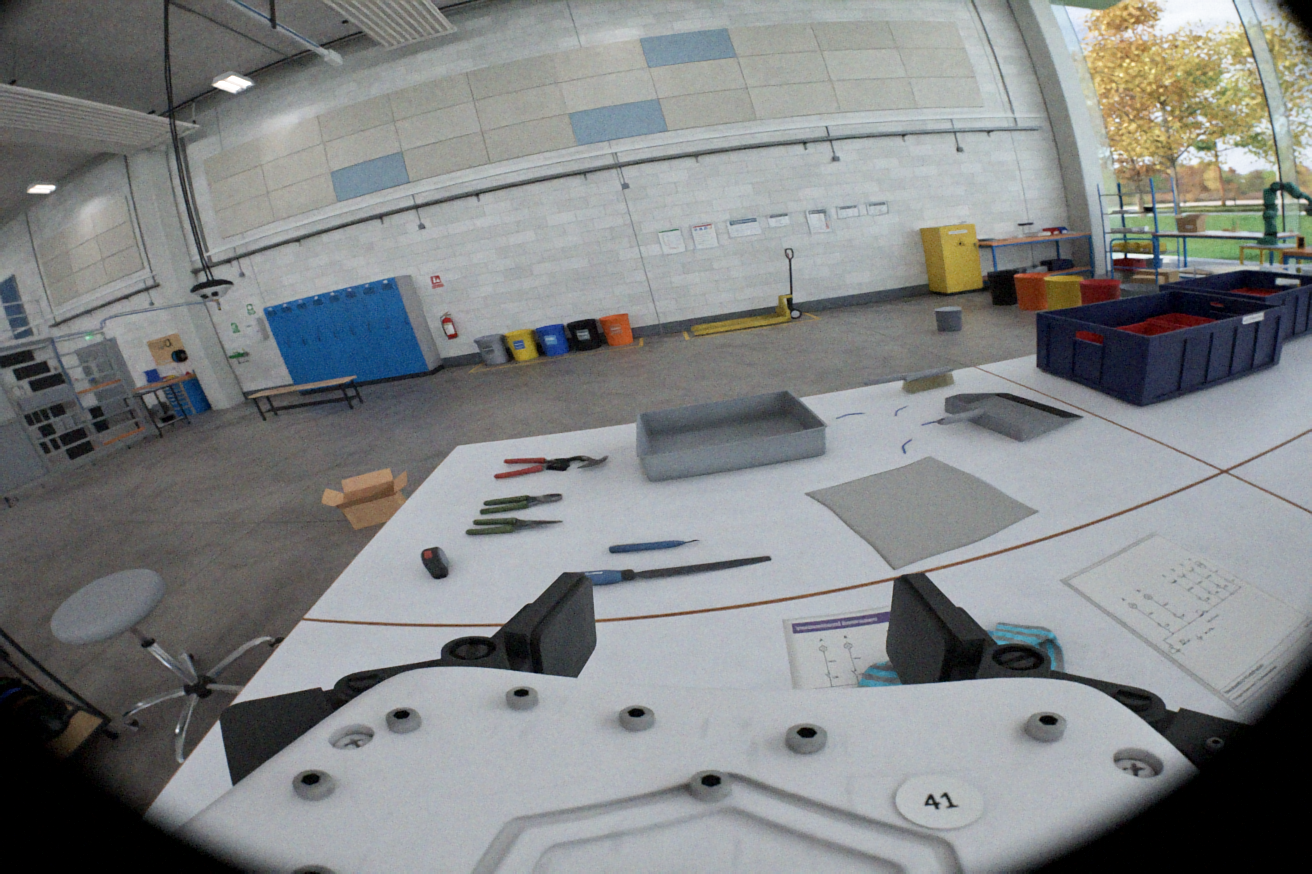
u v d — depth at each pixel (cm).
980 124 585.5
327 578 185.4
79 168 604.8
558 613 9.5
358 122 599.0
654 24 557.2
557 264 666.7
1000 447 85.1
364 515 234.5
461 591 70.3
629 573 68.2
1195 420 70.4
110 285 679.3
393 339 652.1
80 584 170.0
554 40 566.3
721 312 684.0
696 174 625.6
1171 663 27.6
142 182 575.8
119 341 714.4
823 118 595.5
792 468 96.9
